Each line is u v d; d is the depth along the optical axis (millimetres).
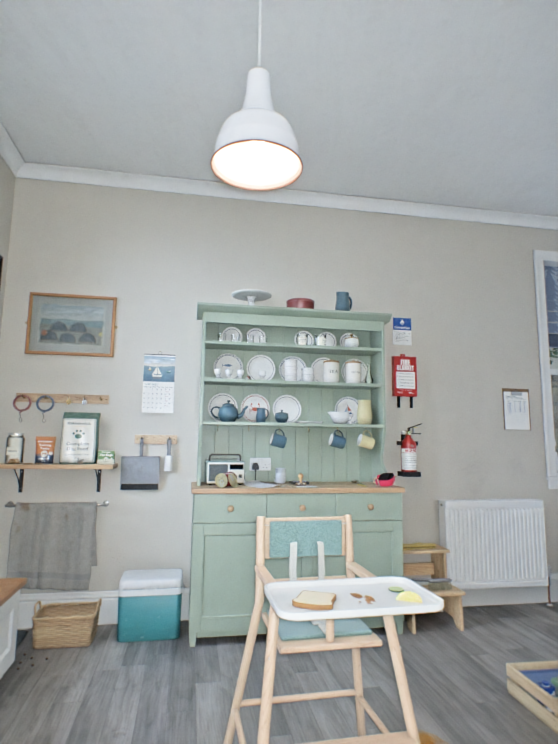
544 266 4183
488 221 4021
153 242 3518
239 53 2383
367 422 3390
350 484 3288
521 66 2442
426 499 3619
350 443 3538
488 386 3832
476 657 2711
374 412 3531
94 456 3150
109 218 3486
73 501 3196
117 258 3457
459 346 3834
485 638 2973
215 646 2807
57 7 2141
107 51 2382
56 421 3243
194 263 3550
